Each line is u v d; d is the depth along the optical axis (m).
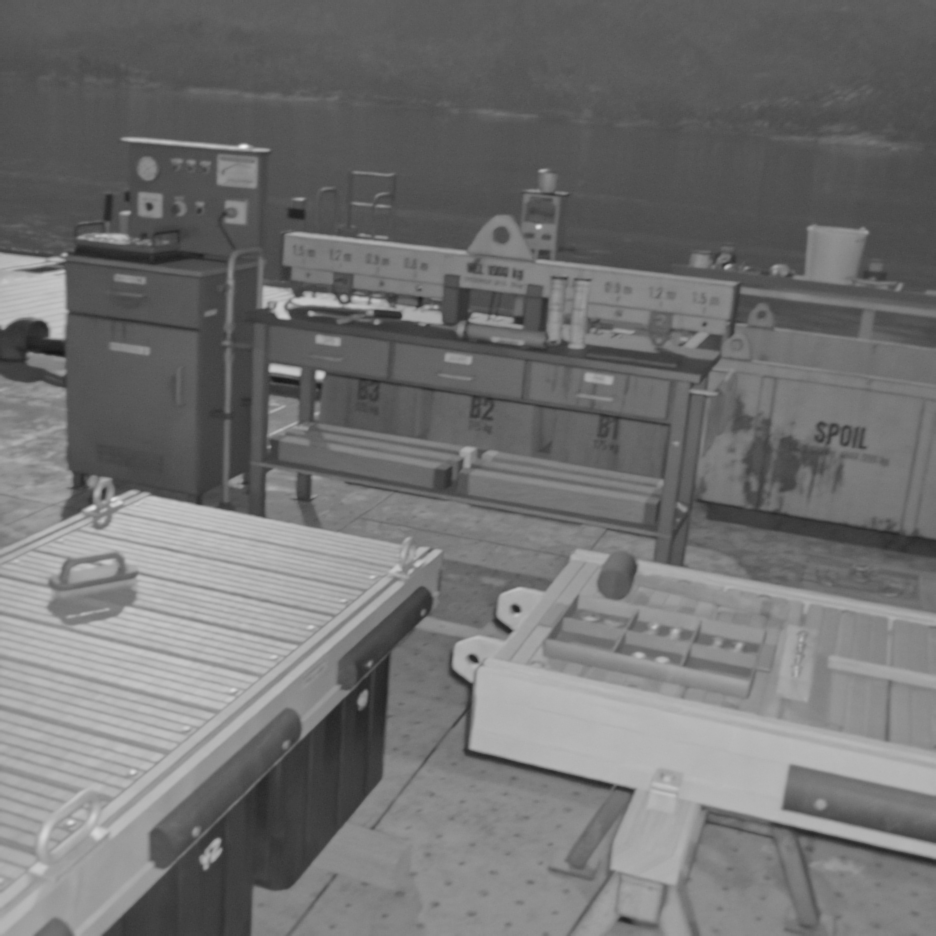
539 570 4.365
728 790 1.732
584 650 1.857
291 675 2.078
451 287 4.412
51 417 5.851
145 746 1.822
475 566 4.352
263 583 2.463
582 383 4.019
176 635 2.197
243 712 1.965
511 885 2.563
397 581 2.525
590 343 4.260
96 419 4.715
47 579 2.398
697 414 4.312
